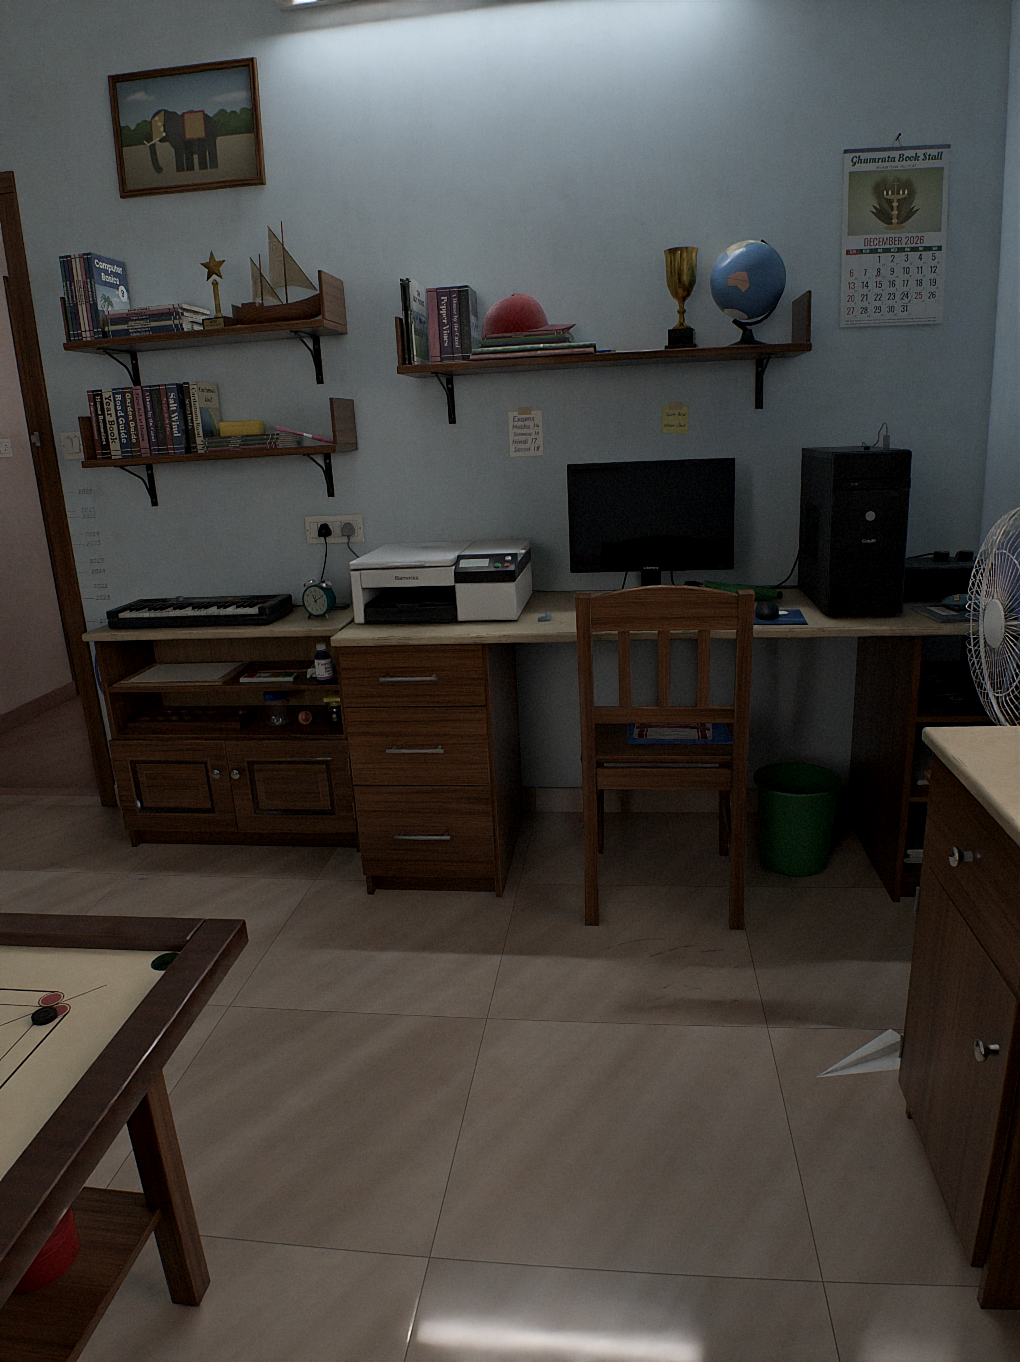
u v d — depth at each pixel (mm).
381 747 2315
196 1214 1440
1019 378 2243
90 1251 1148
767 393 2508
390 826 2377
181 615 2604
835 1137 1534
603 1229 1381
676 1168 1492
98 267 2478
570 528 2446
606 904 2356
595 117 2361
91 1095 913
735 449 2562
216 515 2817
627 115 2350
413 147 2440
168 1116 1212
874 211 2331
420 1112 1653
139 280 2638
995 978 1133
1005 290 2304
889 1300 1227
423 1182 1491
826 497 2124
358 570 2316
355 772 2345
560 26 2307
